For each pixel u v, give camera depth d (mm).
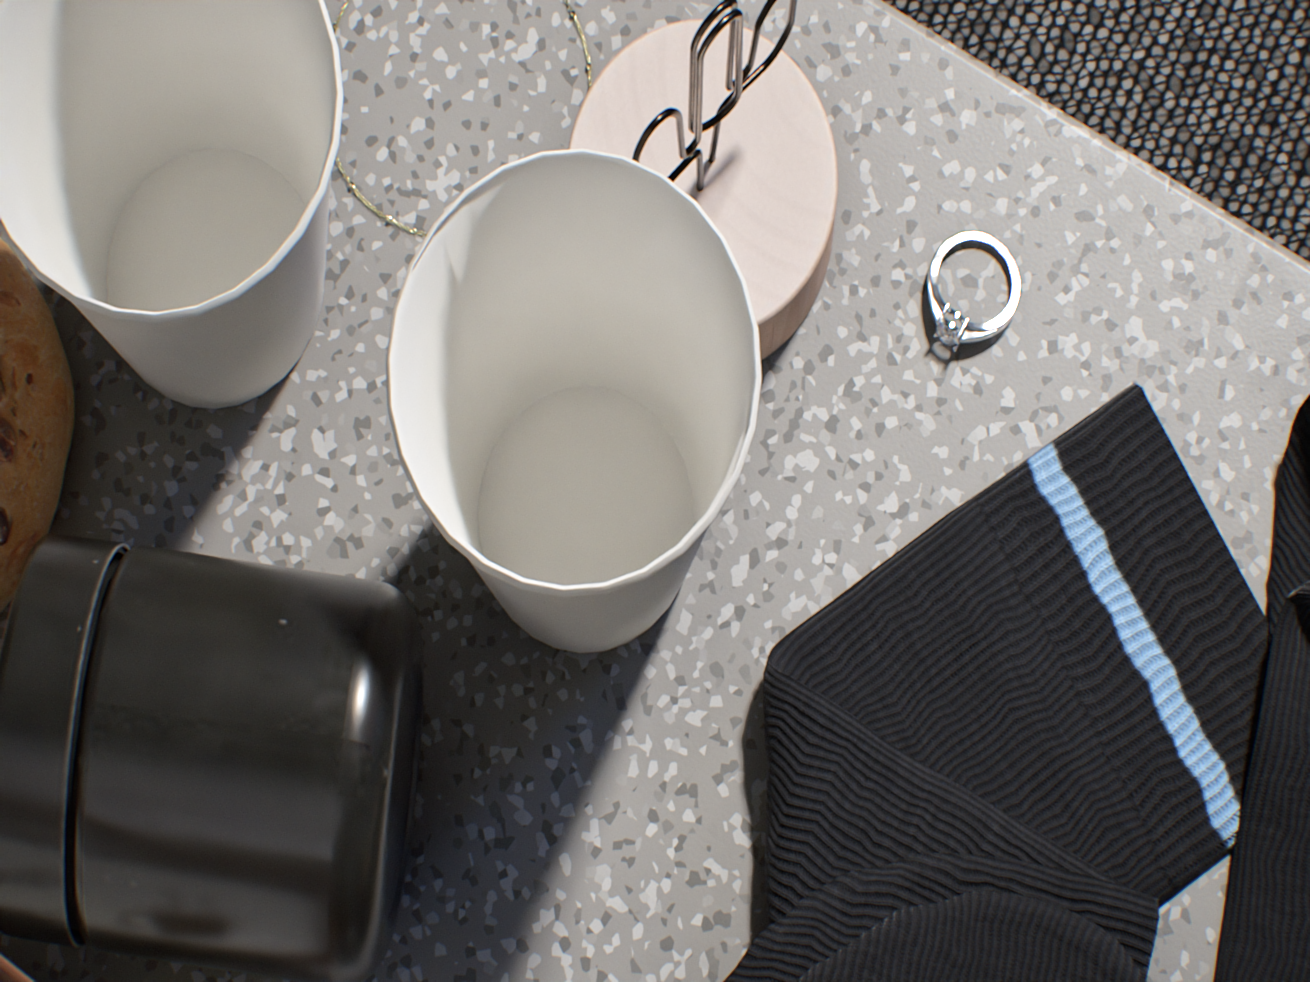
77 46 731
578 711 759
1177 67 1762
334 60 696
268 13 727
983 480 770
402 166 787
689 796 755
